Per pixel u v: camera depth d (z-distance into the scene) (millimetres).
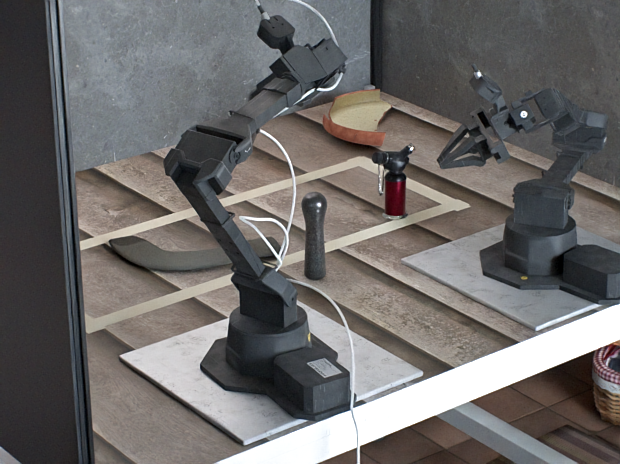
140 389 2851
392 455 4344
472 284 3160
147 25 3680
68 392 2458
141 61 3699
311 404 2733
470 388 2953
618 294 3086
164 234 3396
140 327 3047
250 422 2734
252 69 3881
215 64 3816
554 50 3618
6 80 2366
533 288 3136
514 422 4479
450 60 3884
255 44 3864
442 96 3936
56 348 2453
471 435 4069
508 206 3494
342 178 3636
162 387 2845
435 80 3942
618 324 3136
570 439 4387
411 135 3850
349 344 2961
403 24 3980
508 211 3472
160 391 2844
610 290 3076
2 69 2368
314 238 3172
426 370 2894
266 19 2913
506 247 3189
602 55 3514
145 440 2707
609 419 4461
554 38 3609
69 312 2399
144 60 3703
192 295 3156
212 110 3850
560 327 3028
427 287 3172
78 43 3593
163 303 3129
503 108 3120
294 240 3363
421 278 3206
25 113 2347
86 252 3327
